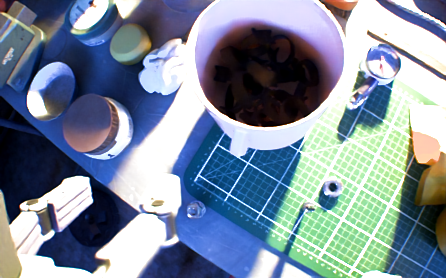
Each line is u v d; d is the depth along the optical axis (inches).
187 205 14.35
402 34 15.41
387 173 14.23
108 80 17.60
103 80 17.66
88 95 14.82
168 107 16.69
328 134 15.04
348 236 14.02
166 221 4.10
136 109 16.97
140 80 15.81
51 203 4.37
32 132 36.28
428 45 15.06
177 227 15.48
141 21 18.00
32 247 3.64
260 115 15.22
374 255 13.63
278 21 12.56
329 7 15.99
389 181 14.15
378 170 14.33
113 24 17.33
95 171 16.72
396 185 14.05
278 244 14.48
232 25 12.51
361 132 14.79
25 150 60.54
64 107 17.71
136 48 16.28
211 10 10.66
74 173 51.06
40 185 58.42
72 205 4.94
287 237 14.48
